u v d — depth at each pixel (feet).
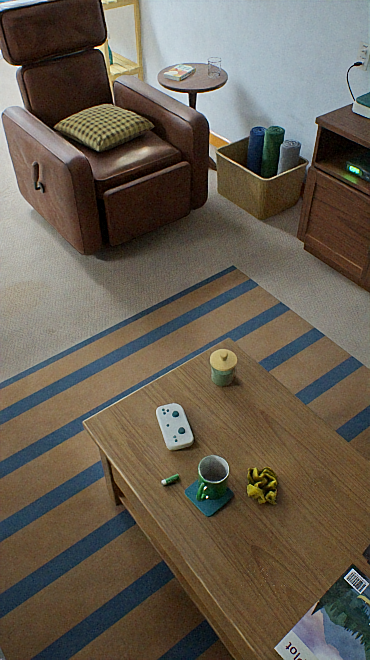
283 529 4.385
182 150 9.184
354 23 8.185
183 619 5.288
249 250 9.479
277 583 4.090
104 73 9.856
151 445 4.959
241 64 10.488
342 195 7.978
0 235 9.895
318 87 9.246
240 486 4.658
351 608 3.947
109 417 5.185
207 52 11.125
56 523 5.994
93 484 6.323
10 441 6.754
